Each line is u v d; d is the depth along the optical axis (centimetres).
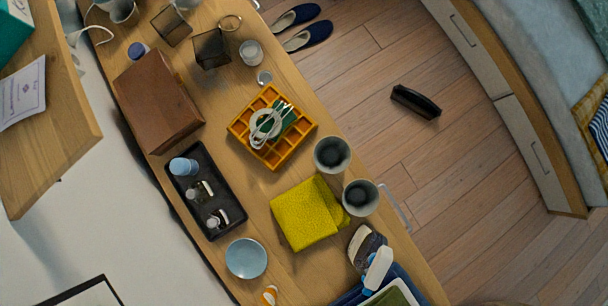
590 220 165.0
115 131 79.7
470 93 169.1
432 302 82.9
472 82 169.5
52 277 33.5
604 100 113.0
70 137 31.2
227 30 86.4
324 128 85.5
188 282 70.2
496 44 134.8
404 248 83.8
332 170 78.5
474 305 162.6
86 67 79.9
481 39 143.2
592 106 113.6
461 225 165.3
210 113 85.7
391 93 164.9
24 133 31.2
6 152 31.1
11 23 27.5
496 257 164.2
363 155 167.3
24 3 30.9
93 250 46.0
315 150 78.0
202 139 85.3
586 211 129.2
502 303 136.0
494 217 165.4
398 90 159.0
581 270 163.1
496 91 157.6
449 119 168.3
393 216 84.3
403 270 79.2
